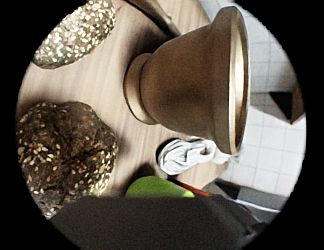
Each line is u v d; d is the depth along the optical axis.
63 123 0.097
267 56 0.496
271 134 0.791
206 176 0.512
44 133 0.084
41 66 0.086
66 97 0.116
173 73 0.107
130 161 0.190
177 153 0.244
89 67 0.129
